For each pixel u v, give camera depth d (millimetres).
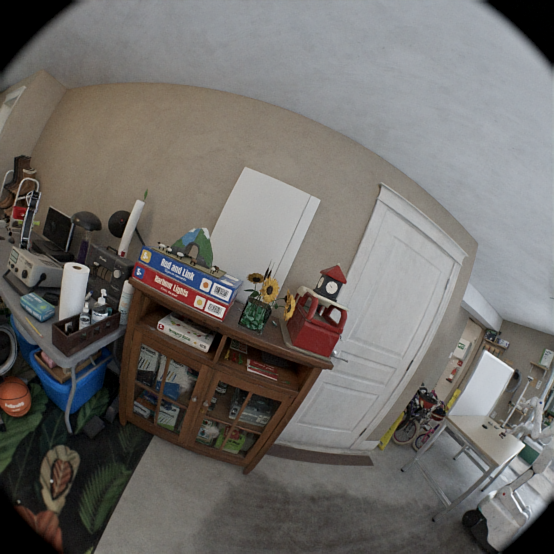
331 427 1414
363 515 707
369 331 1310
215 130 1055
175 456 846
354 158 1147
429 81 416
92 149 957
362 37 363
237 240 1146
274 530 554
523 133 268
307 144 1115
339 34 388
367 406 1408
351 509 767
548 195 356
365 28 311
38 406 462
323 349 839
